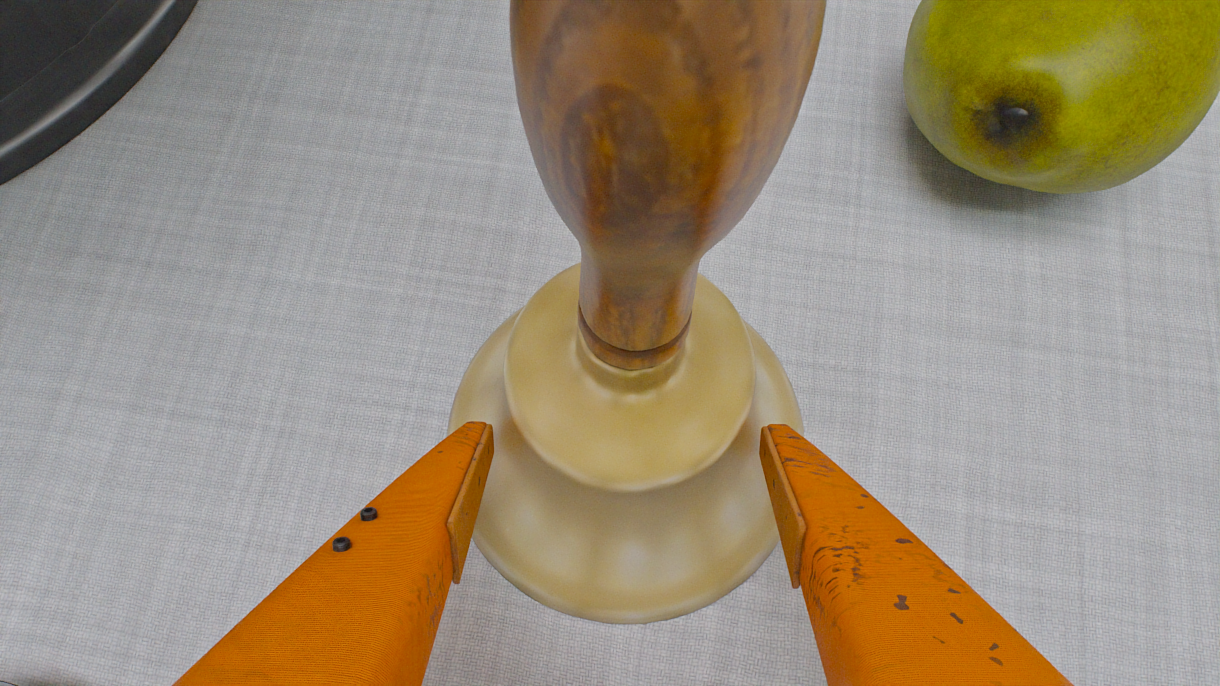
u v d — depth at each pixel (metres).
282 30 0.231
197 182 0.215
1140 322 0.200
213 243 0.209
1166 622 0.177
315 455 0.190
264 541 0.184
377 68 0.226
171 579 0.181
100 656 0.176
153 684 0.174
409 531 0.124
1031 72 0.162
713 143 0.062
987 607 0.106
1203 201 0.211
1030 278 0.204
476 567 0.182
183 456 0.190
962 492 0.187
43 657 0.176
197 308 0.203
